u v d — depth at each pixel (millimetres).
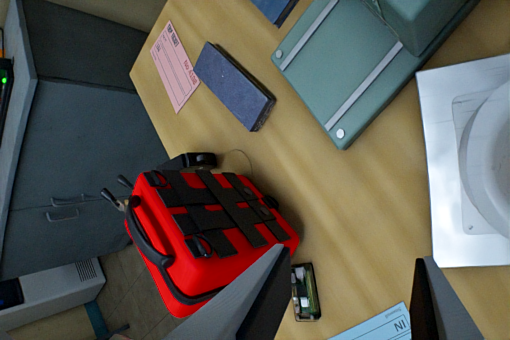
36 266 1340
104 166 1161
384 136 345
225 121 482
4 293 1647
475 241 273
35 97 741
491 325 275
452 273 302
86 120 931
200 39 507
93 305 2270
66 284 1904
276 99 427
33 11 849
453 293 50
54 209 1138
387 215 346
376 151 351
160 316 1800
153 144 1267
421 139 320
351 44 333
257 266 70
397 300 340
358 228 367
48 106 792
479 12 271
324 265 395
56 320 1987
